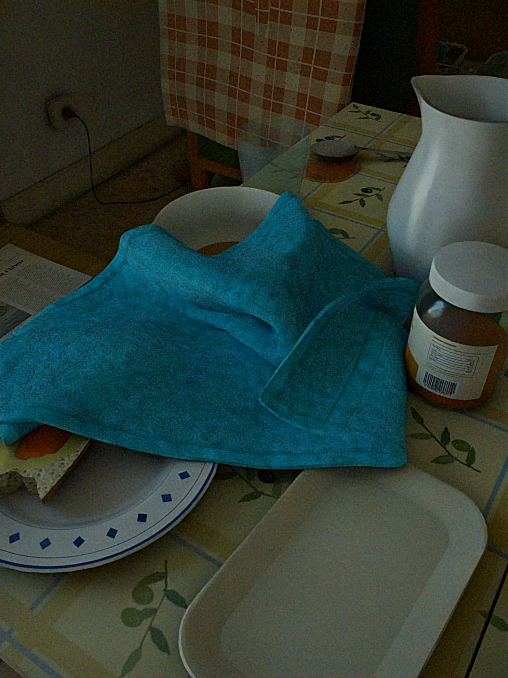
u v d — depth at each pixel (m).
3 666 1.063
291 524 0.401
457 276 0.424
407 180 0.536
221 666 0.338
